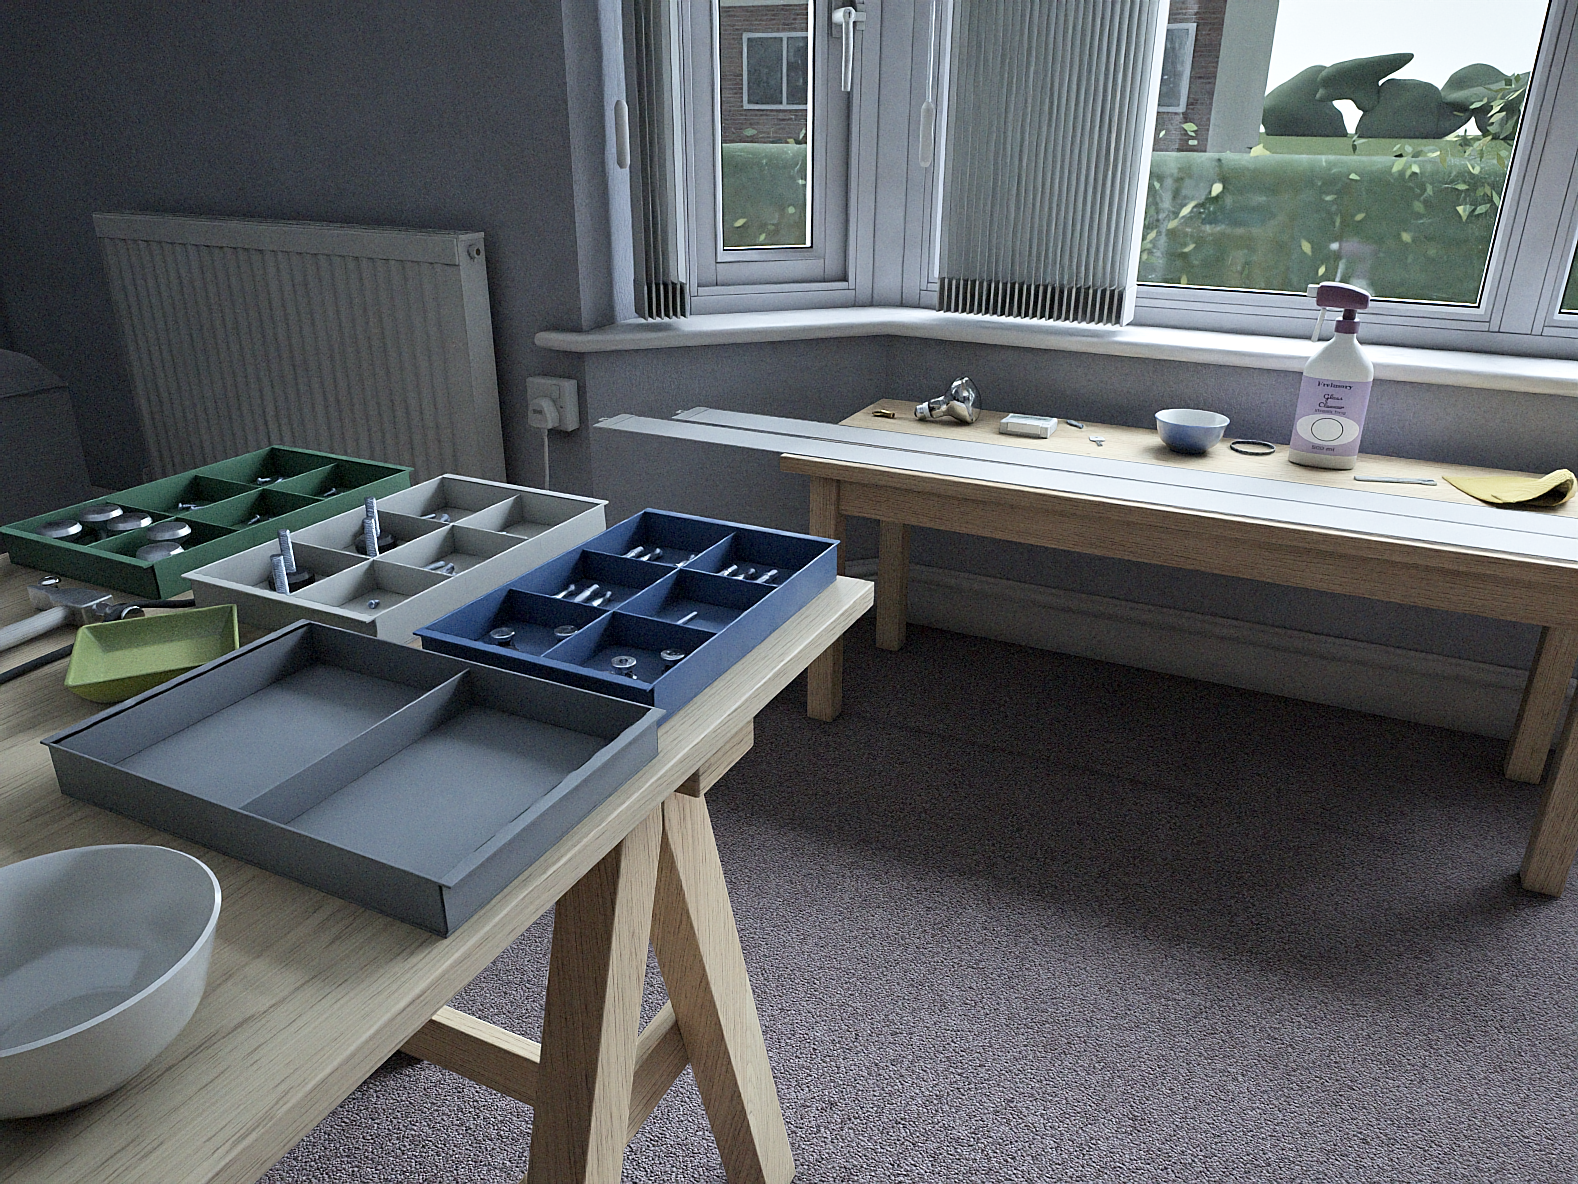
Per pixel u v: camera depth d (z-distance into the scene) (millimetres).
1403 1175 1114
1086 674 2096
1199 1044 1269
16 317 2606
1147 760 1821
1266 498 1557
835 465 1711
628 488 2076
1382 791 1742
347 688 657
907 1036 1278
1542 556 1359
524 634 726
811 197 2147
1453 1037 1281
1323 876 1548
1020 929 1445
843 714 1953
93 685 624
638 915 729
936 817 1672
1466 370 1715
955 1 1859
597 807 550
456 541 854
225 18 2044
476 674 631
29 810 546
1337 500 1558
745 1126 977
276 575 741
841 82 2069
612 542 836
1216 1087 1213
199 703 619
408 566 772
